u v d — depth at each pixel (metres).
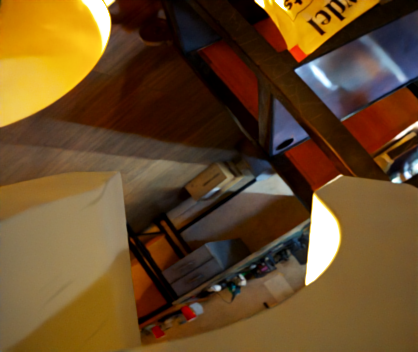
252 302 3.702
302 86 1.043
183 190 3.720
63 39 0.443
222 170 3.477
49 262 0.080
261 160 3.315
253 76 2.014
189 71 2.248
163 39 1.726
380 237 0.062
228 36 1.103
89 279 0.091
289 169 1.582
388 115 1.790
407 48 1.332
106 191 0.098
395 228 0.066
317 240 0.084
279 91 1.047
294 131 1.479
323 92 1.309
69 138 2.231
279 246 3.141
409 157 1.028
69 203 0.083
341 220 0.069
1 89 0.456
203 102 2.601
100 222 0.093
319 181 1.882
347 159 0.985
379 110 1.805
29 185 0.095
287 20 0.352
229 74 2.058
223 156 3.500
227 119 2.958
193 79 2.332
